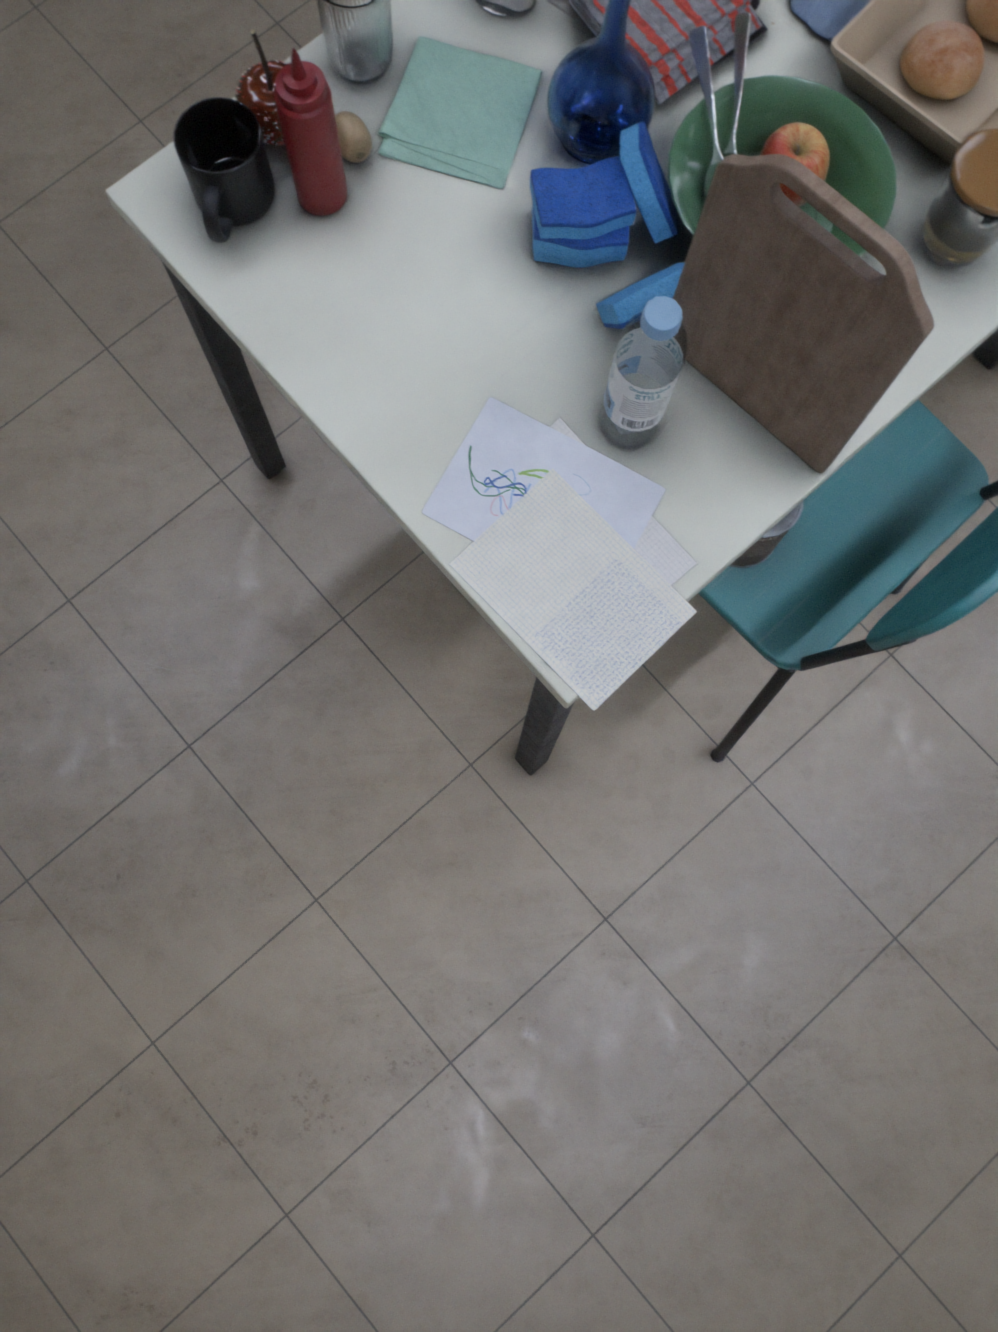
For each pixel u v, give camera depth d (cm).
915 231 123.8
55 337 201.6
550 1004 177.9
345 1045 176.1
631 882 182.2
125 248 205.6
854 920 181.3
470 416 118.4
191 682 188.3
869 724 188.3
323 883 181.5
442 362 119.7
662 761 186.5
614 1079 175.6
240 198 118.3
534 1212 171.3
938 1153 173.9
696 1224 171.2
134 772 184.9
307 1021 176.8
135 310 203.0
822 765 186.7
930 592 116.6
